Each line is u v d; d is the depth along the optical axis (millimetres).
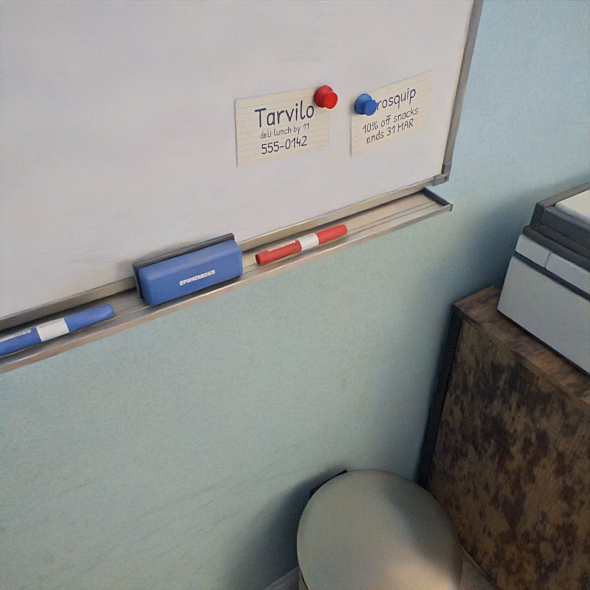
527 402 1020
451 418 1234
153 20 545
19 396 703
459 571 1022
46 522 843
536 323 984
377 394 1159
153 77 570
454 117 820
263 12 595
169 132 607
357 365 1063
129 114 576
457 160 902
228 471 1020
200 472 977
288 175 720
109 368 752
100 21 523
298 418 1051
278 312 868
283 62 635
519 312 1007
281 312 871
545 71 900
